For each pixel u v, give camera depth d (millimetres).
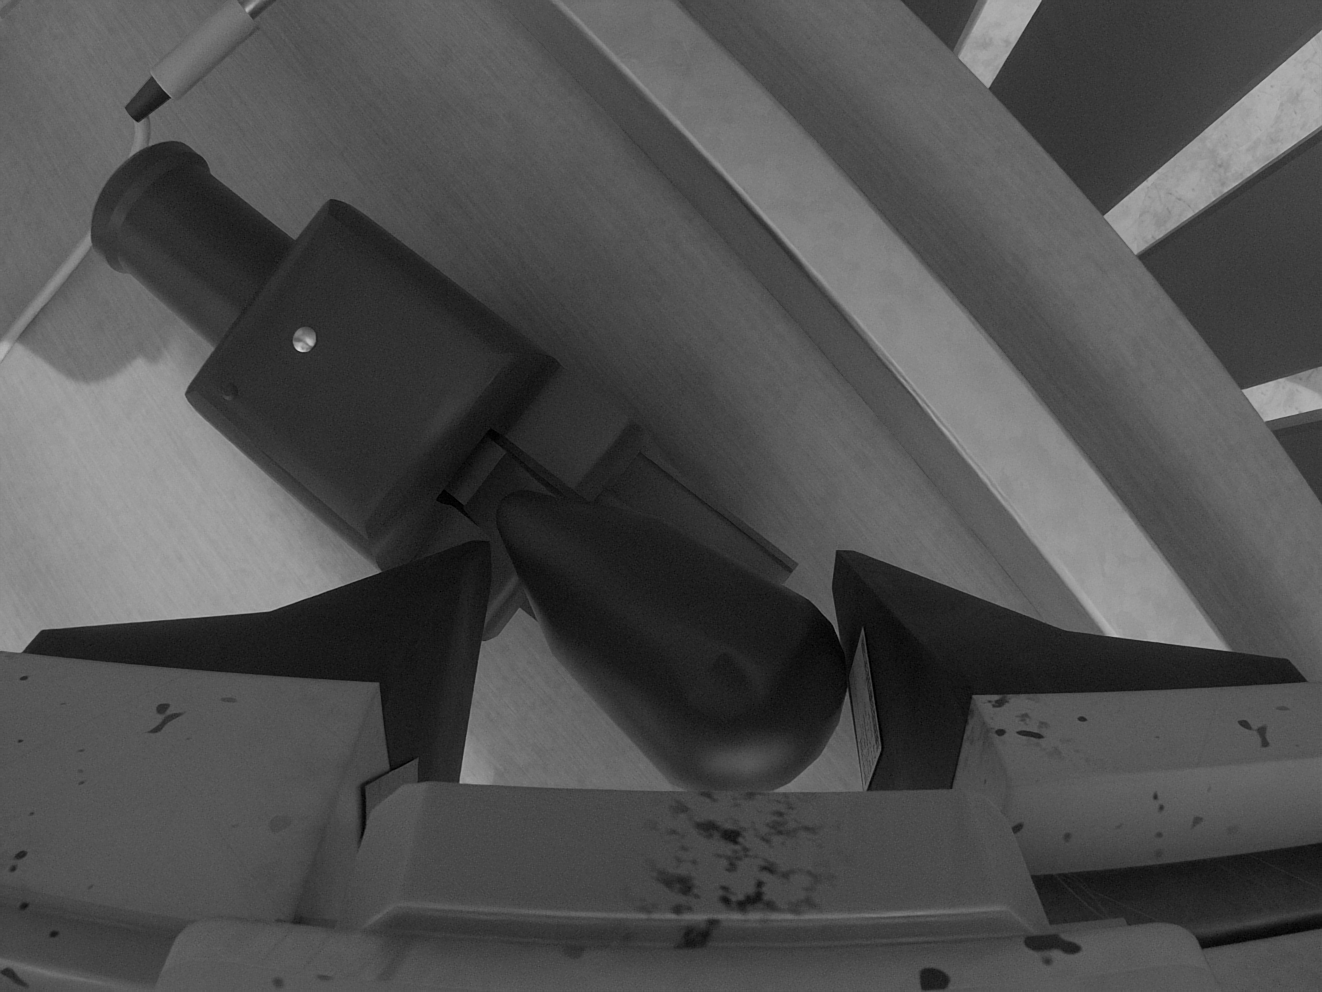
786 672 123
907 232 247
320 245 148
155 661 86
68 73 258
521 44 253
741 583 128
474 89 252
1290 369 452
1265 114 1048
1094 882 76
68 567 250
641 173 250
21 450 252
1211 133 1049
